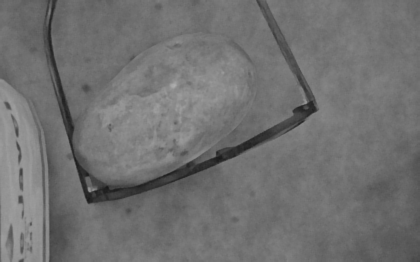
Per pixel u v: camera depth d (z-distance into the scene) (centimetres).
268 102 63.4
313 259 63.1
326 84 63.4
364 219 63.2
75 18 63.5
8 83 60.5
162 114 57.4
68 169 63.3
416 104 63.4
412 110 63.4
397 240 63.2
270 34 63.5
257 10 63.5
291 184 63.3
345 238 63.2
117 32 63.5
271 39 63.5
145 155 57.9
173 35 63.5
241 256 63.1
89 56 63.5
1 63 63.4
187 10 63.5
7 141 50.7
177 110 57.4
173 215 63.2
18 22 63.5
